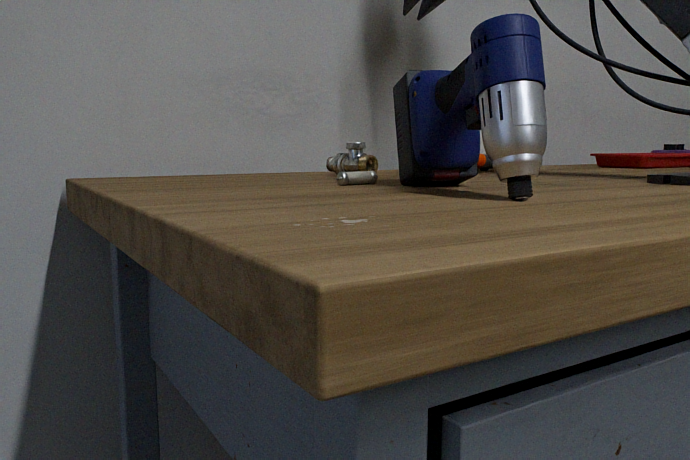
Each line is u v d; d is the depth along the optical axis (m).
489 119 0.445
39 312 0.753
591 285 0.256
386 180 0.698
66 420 0.787
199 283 0.289
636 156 1.013
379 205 0.418
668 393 0.359
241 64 0.850
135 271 0.712
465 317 0.219
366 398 0.250
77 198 0.646
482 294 0.222
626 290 0.270
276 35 0.873
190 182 0.659
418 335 0.208
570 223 0.325
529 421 0.293
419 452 0.270
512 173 0.440
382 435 0.257
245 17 0.845
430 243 0.260
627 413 0.338
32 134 0.724
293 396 0.383
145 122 0.791
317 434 0.281
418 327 0.207
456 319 0.217
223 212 0.375
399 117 0.604
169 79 0.800
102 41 0.751
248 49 0.853
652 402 0.351
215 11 0.821
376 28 0.961
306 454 0.373
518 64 0.435
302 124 0.914
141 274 0.716
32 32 0.710
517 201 0.448
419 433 0.269
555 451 0.307
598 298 0.260
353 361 0.194
